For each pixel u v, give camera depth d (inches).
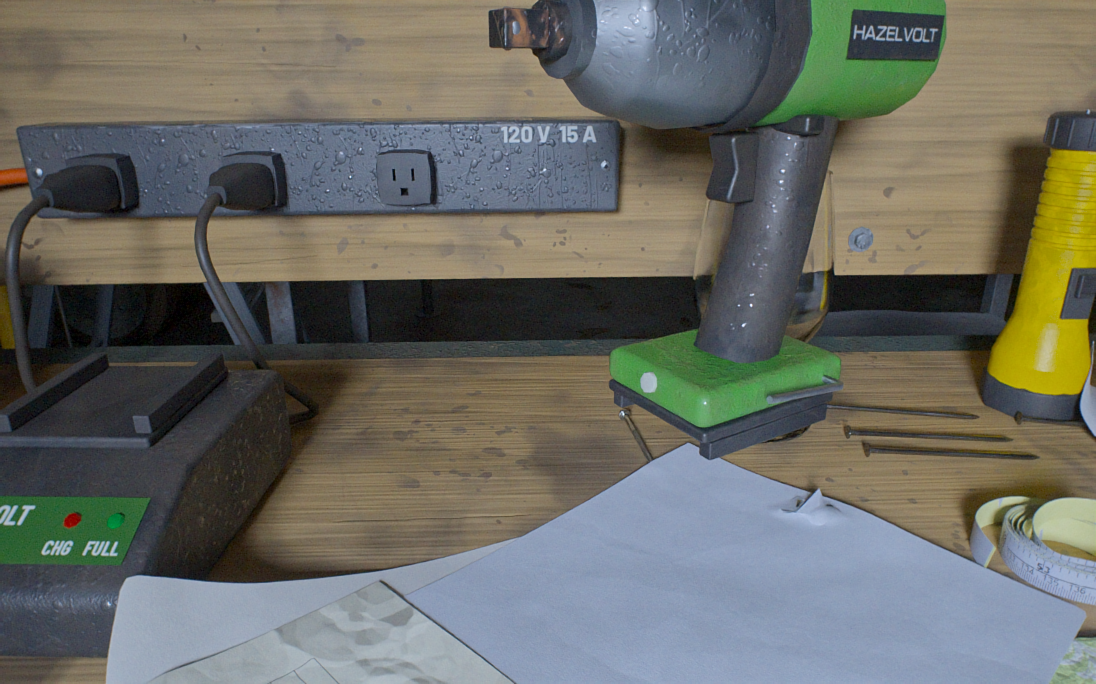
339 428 18.99
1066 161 17.57
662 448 17.97
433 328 130.99
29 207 16.95
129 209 20.72
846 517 14.78
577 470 17.01
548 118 20.77
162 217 22.39
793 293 13.93
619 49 10.17
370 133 20.23
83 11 20.31
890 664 11.15
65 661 11.52
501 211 21.15
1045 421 18.90
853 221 23.14
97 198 18.83
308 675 10.91
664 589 13.00
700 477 16.57
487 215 22.71
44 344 74.06
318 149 20.33
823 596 12.74
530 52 21.09
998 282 61.45
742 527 14.81
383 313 139.02
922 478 16.62
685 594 12.85
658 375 13.46
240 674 10.80
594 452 17.80
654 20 9.96
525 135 20.39
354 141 20.29
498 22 9.95
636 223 22.95
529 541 14.40
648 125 11.77
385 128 20.20
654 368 13.64
